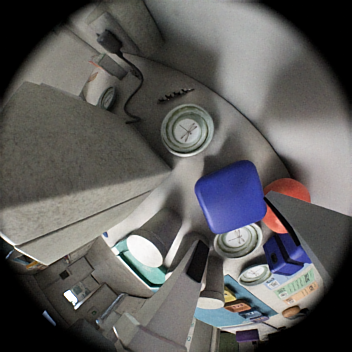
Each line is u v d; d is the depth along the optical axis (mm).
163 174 157
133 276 1804
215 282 119
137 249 119
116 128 128
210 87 154
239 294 165
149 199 221
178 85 173
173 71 171
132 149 123
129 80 212
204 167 176
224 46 57
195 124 165
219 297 91
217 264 160
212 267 153
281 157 126
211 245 185
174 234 154
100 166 64
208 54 82
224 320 188
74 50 228
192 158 182
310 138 53
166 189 205
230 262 173
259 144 140
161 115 192
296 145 80
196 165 181
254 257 154
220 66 90
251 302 150
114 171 73
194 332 536
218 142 164
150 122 202
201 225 188
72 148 50
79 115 75
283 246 97
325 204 58
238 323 164
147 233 120
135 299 1855
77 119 69
